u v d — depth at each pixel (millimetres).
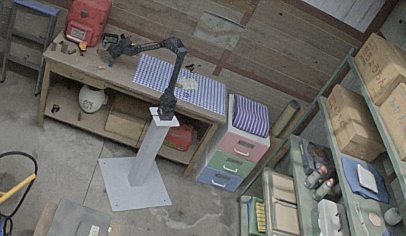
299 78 3253
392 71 1867
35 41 3035
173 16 2951
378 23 2831
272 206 2752
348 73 3156
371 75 2059
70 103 3196
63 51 2668
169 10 2918
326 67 3157
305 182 2456
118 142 3345
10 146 2804
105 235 2019
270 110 3508
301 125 3596
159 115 2529
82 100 3051
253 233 2969
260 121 3069
